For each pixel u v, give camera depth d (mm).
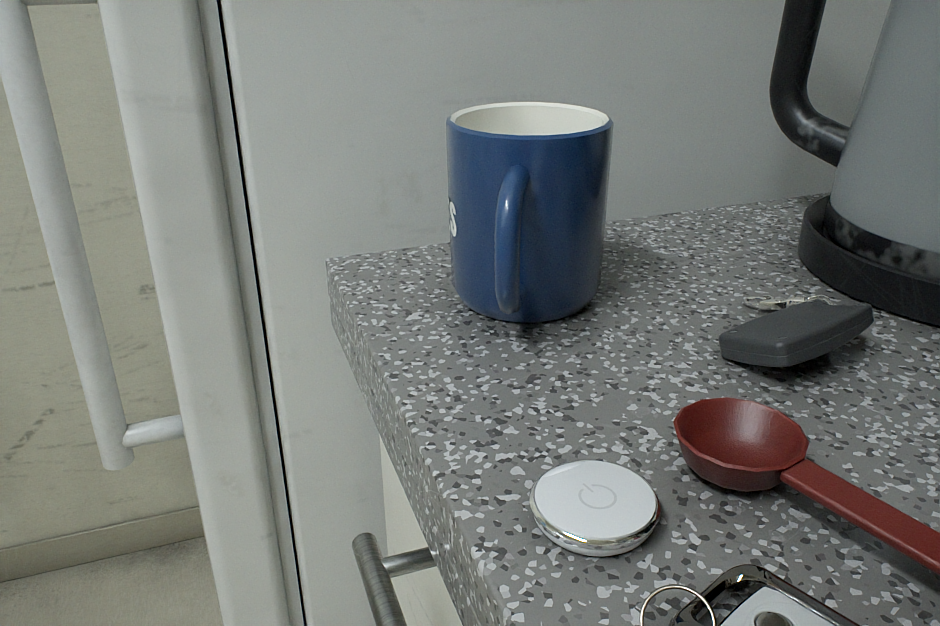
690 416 285
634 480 259
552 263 367
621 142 558
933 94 366
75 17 1113
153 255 482
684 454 270
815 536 249
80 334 518
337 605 644
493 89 510
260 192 486
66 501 1409
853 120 429
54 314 1270
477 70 501
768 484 258
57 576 1435
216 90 464
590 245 376
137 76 436
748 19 552
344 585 638
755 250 472
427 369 345
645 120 557
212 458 550
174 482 1467
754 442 285
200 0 442
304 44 459
